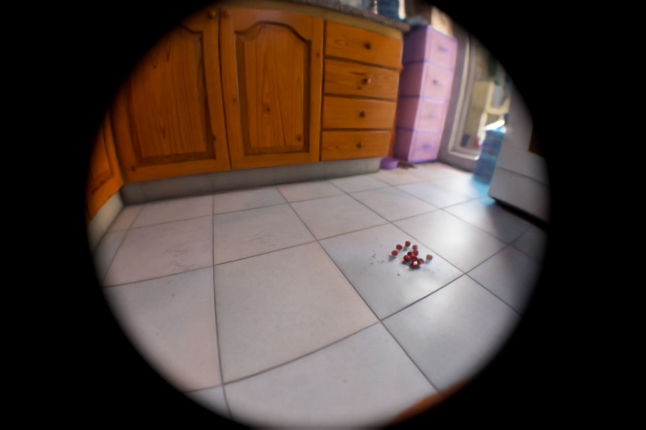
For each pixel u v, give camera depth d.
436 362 0.325
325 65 0.919
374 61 1.008
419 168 1.582
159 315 0.388
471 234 0.721
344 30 0.879
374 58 1.000
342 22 0.877
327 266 0.559
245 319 0.404
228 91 0.803
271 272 0.531
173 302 0.424
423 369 0.316
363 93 1.062
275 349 0.351
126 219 0.736
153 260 0.541
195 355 0.325
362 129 1.160
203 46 0.693
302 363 0.331
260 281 0.501
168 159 0.817
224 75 0.770
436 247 0.648
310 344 0.363
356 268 0.555
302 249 0.623
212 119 0.822
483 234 0.722
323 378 0.309
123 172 0.746
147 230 0.676
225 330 0.377
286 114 0.947
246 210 0.845
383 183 1.214
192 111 0.778
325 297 0.465
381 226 0.762
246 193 1.010
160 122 0.741
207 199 0.933
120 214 0.770
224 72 0.765
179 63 0.682
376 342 0.368
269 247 0.626
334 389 0.293
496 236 0.708
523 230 0.748
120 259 0.528
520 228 0.764
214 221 0.755
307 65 0.897
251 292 0.469
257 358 0.334
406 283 0.507
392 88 1.121
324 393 0.287
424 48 1.271
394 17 1.494
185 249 0.597
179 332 0.361
